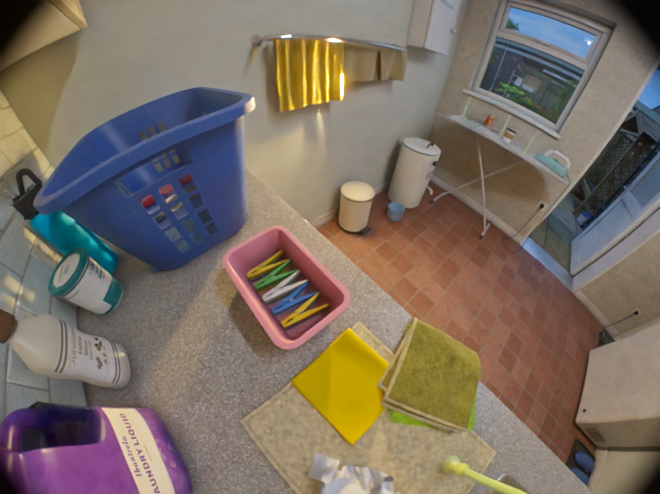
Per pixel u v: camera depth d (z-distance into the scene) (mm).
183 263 380
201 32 392
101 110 353
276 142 940
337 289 310
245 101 241
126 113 377
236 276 312
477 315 1278
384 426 238
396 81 1101
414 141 1462
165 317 318
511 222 1700
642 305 739
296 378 275
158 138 177
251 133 818
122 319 303
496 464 186
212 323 321
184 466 178
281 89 691
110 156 390
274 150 966
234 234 441
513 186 1507
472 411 235
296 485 186
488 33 887
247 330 319
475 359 284
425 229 1750
